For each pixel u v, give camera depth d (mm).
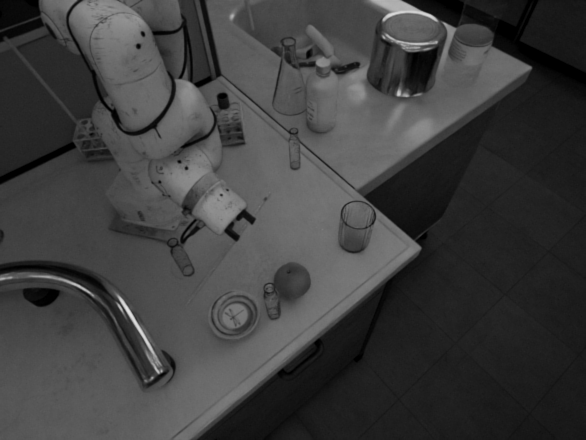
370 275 778
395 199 1202
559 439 1387
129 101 482
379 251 807
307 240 827
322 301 750
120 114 509
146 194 790
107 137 662
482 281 1733
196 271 794
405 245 813
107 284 670
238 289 744
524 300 1678
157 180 609
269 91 1106
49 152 974
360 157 955
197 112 560
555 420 1421
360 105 1060
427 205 1474
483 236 1861
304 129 1015
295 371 781
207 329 726
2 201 912
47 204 903
